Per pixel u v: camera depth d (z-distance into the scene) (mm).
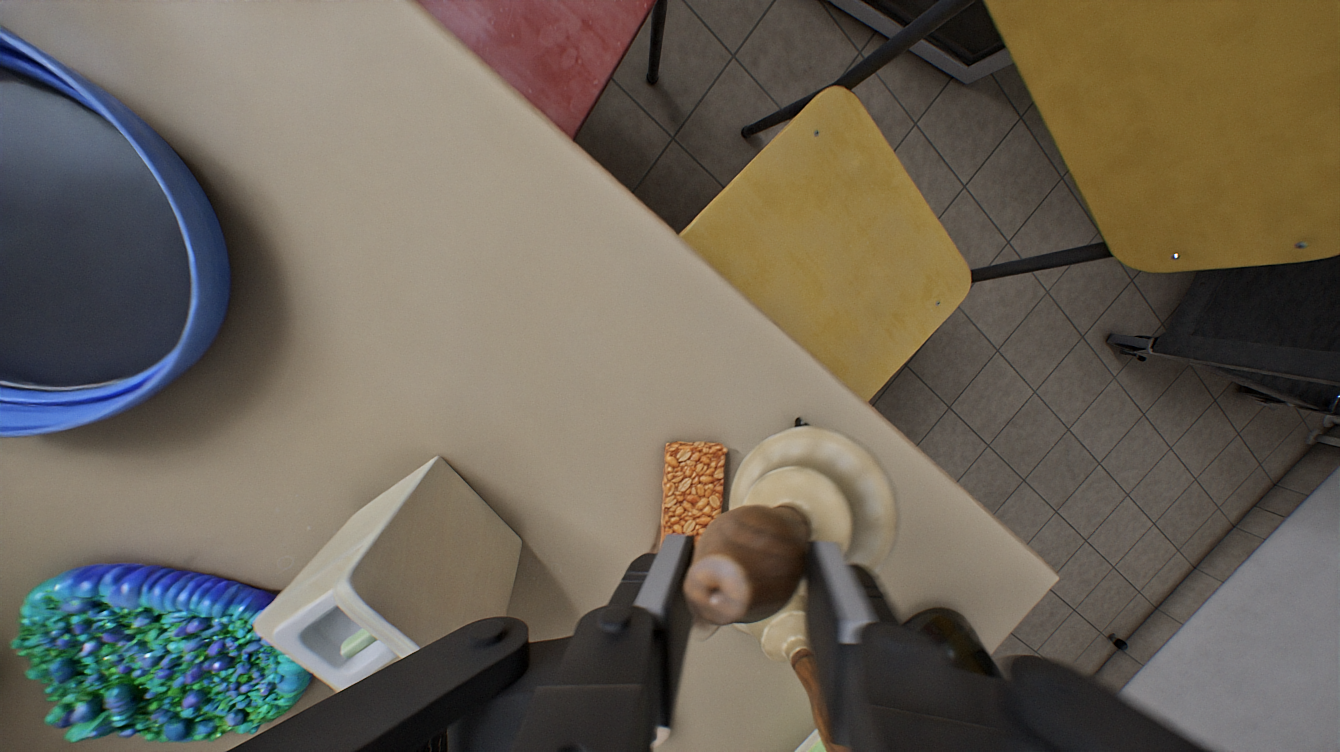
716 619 87
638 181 975
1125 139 430
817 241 625
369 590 191
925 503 404
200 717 296
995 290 1234
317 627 227
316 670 222
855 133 597
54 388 249
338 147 249
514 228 278
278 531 295
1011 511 1464
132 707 280
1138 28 367
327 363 276
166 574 280
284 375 273
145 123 227
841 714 79
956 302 697
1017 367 1318
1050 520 1512
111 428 262
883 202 630
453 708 60
